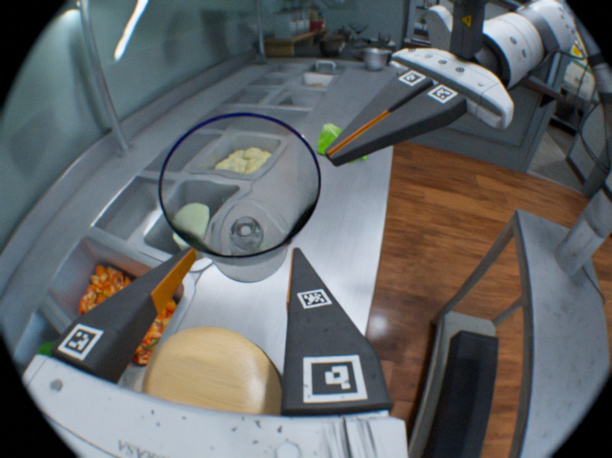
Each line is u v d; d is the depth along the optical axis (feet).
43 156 1.182
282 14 3.400
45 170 1.233
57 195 1.360
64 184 1.415
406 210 5.414
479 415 1.998
